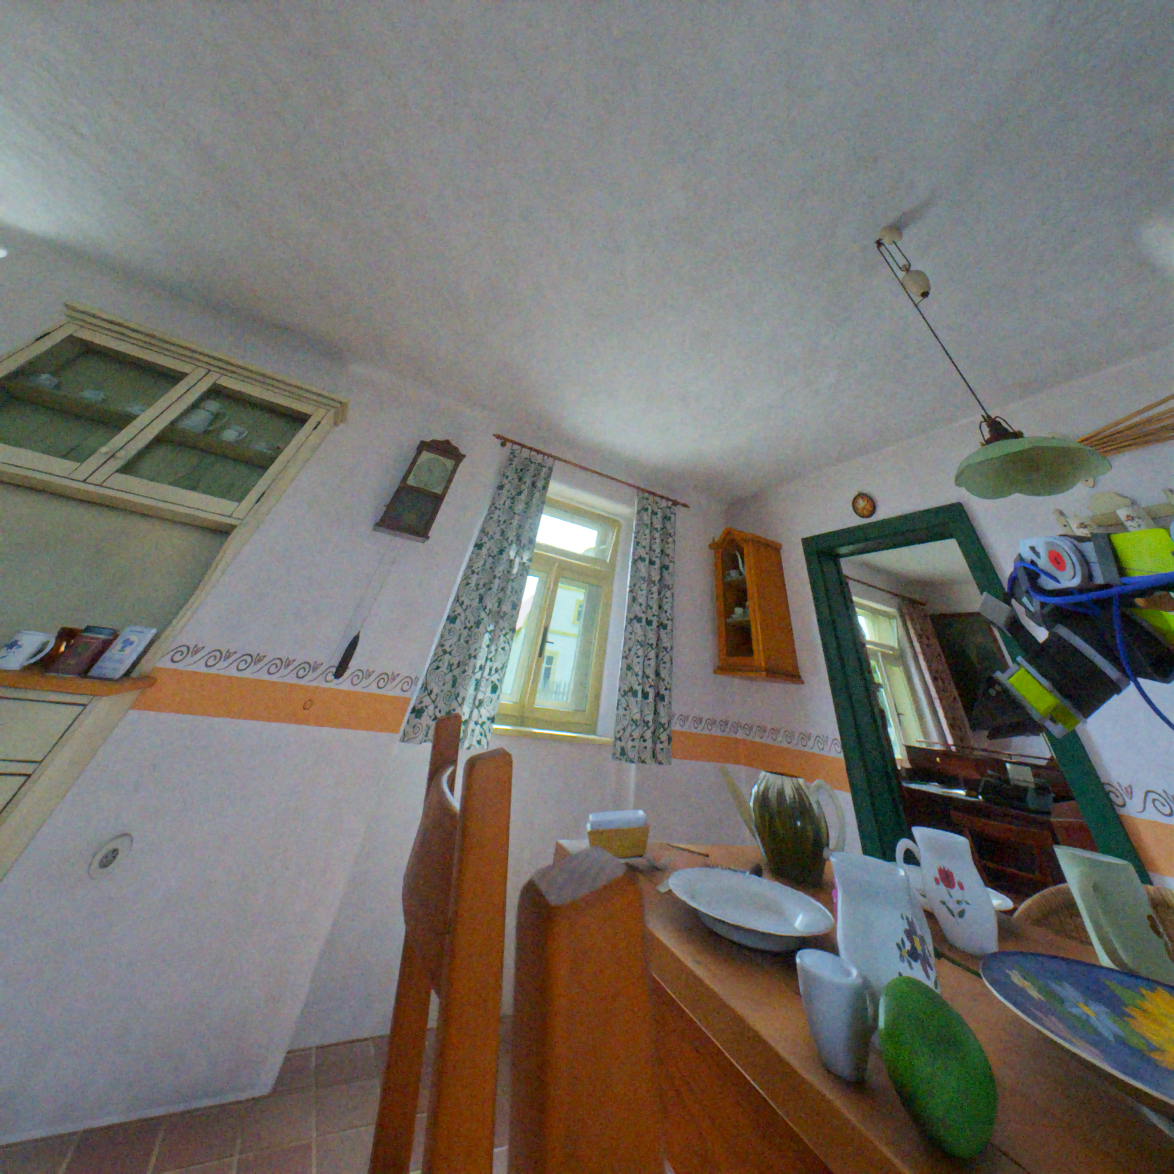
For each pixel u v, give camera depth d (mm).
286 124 1420
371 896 1581
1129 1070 378
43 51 1327
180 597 1615
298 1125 1123
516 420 2836
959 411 2210
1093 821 1359
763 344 1986
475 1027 226
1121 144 1186
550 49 1166
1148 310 1598
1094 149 1203
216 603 1666
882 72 1120
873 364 2006
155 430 1676
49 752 1080
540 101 1273
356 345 2374
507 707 2135
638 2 1066
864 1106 322
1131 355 1779
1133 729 1386
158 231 1870
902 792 2650
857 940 417
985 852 2784
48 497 1576
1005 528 1908
